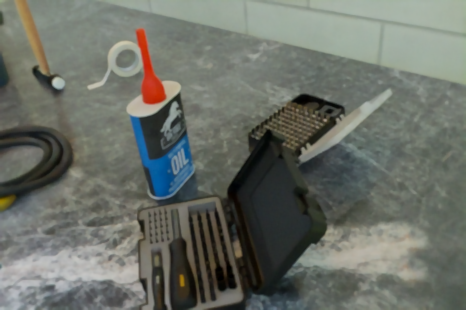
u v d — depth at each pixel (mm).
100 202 769
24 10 1023
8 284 649
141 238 695
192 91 1040
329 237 663
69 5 1605
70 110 1022
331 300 581
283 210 595
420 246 635
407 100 929
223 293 573
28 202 786
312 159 808
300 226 553
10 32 1447
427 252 626
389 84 985
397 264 615
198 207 710
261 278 583
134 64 1130
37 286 641
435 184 729
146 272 610
